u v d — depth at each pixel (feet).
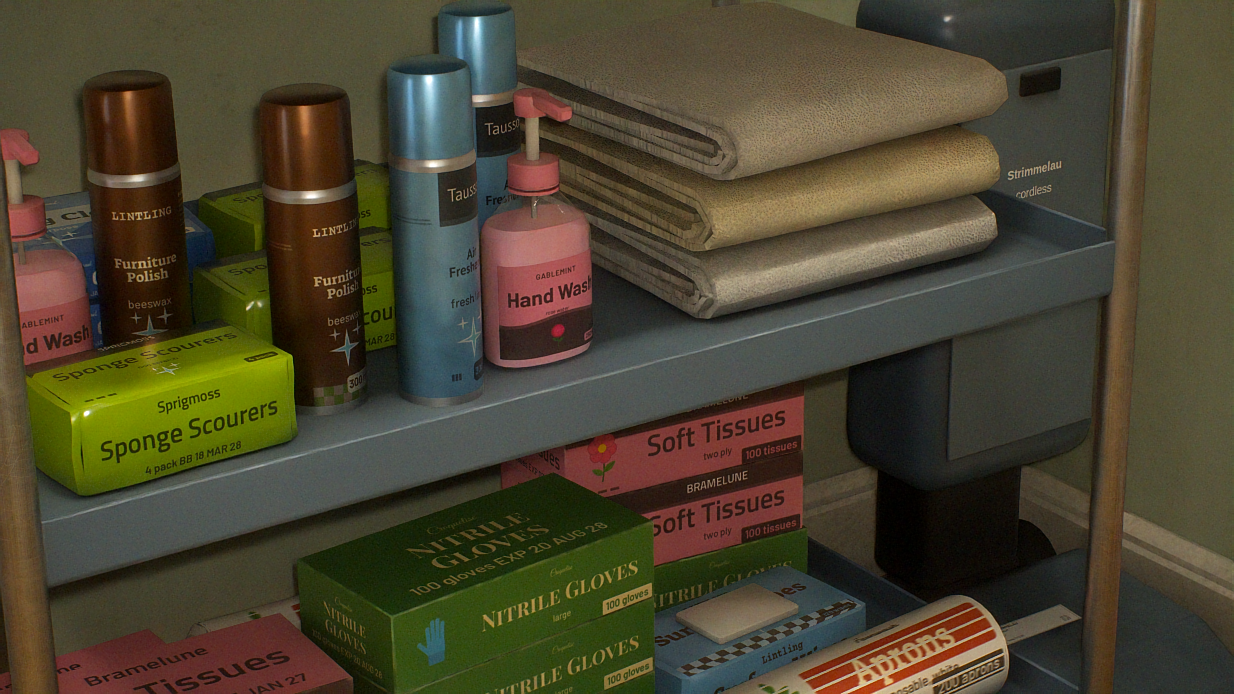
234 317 5.314
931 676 6.181
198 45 6.446
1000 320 5.660
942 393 7.053
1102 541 6.068
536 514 6.115
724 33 6.110
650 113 5.659
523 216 5.341
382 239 5.597
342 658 5.841
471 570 5.830
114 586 6.771
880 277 5.883
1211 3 7.139
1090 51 6.972
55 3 6.194
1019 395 7.200
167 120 5.109
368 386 5.285
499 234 5.253
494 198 5.526
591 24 7.119
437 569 5.838
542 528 6.039
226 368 4.876
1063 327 7.221
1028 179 6.966
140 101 5.048
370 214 5.913
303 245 5.009
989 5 6.757
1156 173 7.464
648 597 6.131
